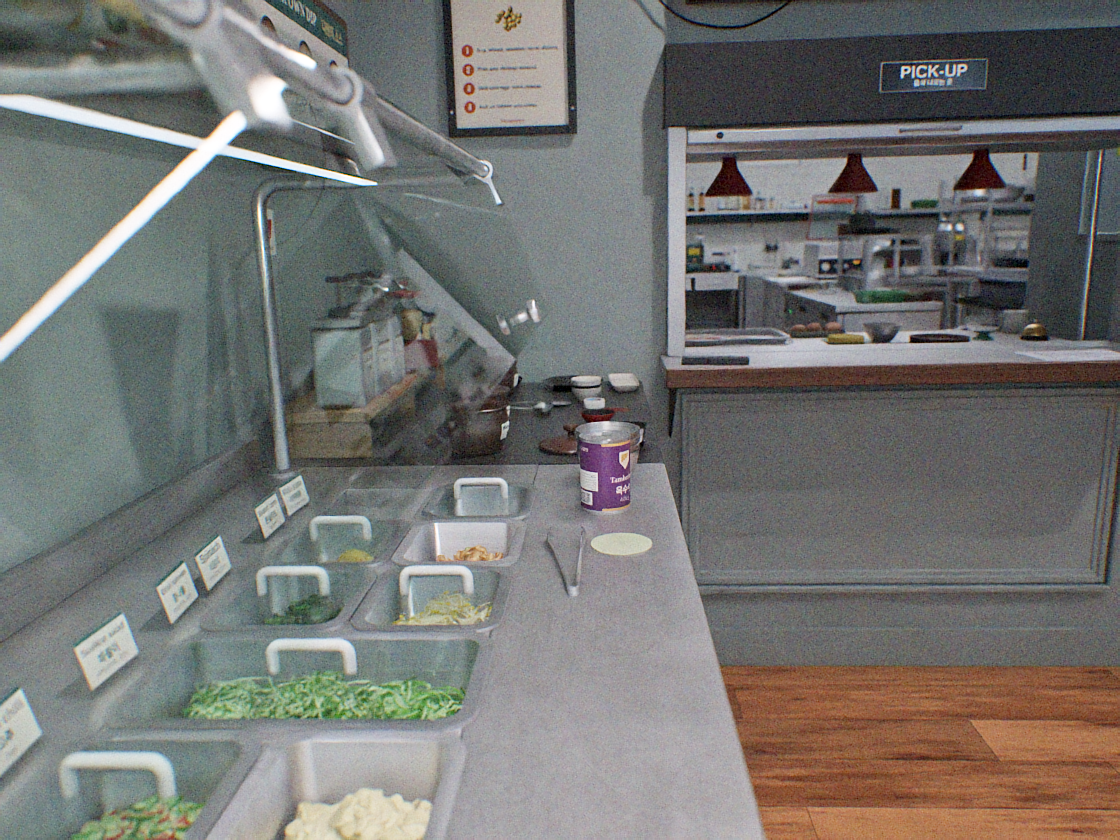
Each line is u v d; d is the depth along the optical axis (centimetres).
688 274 900.0
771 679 247.8
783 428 241.3
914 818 187.7
